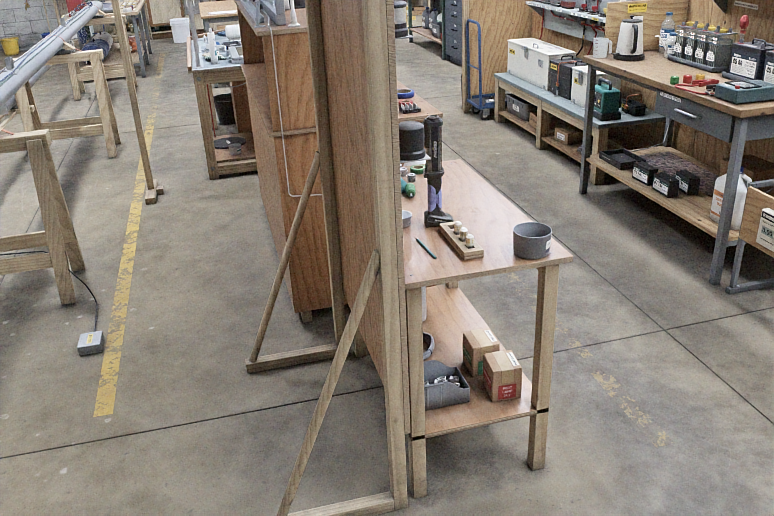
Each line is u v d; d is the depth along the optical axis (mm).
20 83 4037
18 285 3757
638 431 2499
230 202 4722
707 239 3884
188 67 4771
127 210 4681
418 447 2173
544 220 4218
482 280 3575
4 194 5097
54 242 3430
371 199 2049
